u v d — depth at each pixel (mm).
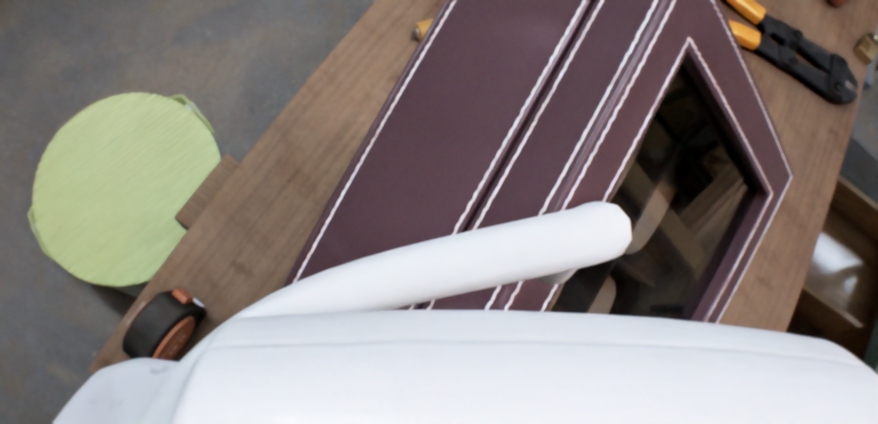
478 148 223
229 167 642
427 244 61
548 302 212
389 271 60
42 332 1198
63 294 1230
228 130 1399
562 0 223
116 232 941
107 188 961
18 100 1336
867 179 1661
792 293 682
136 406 144
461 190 222
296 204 623
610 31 205
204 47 1451
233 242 601
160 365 165
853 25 836
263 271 598
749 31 759
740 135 268
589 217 59
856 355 901
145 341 493
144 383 154
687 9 204
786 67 767
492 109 226
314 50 1493
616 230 59
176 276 582
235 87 1433
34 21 1401
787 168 328
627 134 206
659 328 53
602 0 211
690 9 205
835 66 770
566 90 208
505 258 58
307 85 662
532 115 213
